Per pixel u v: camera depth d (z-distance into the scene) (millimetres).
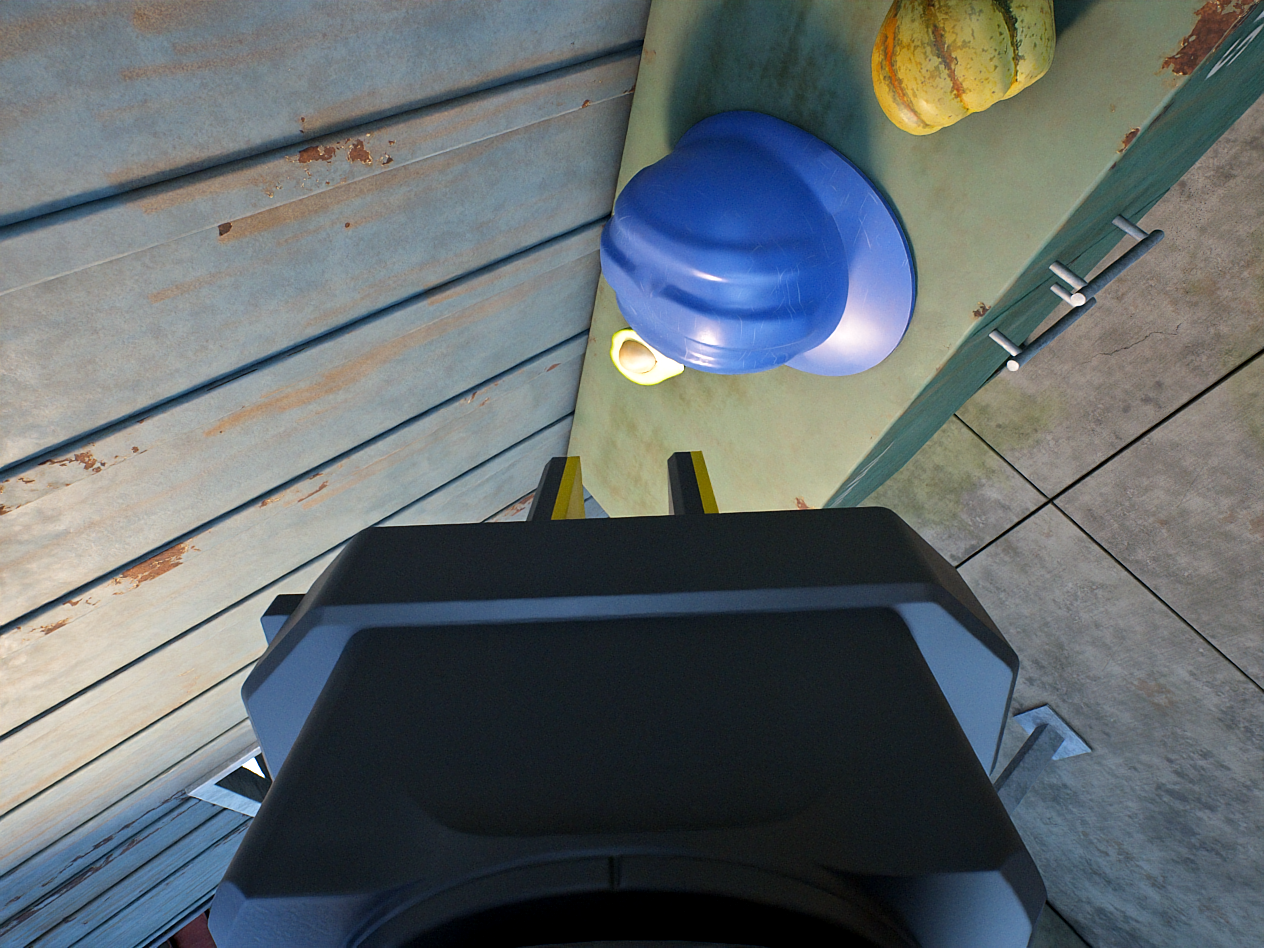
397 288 681
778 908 60
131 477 631
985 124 451
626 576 106
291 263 578
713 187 541
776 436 770
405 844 70
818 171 545
